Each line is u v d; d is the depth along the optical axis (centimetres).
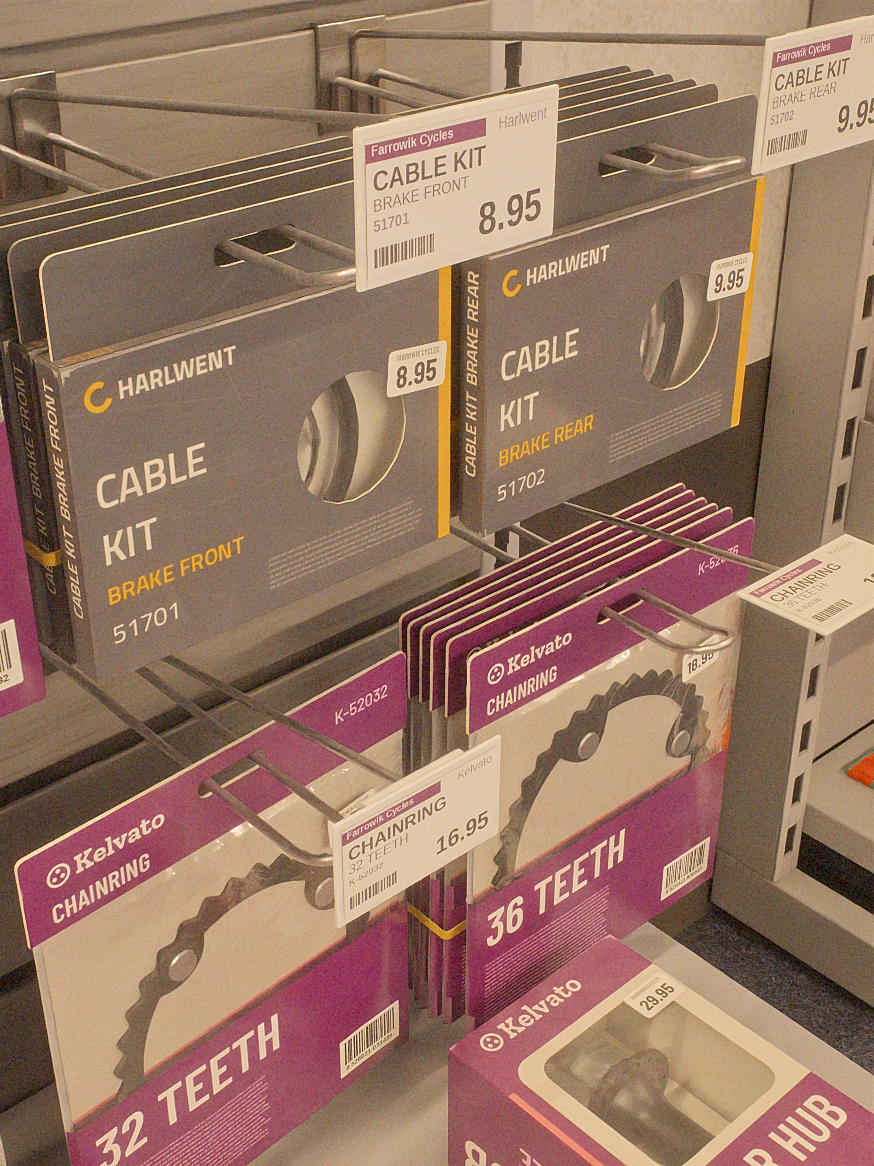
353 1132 73.3
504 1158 67.2
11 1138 73.0
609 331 57.5
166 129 60.4
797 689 115.6
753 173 47.5
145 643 49.4
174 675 71.5
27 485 47.8
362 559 54.7
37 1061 75.0
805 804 123.1
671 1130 66.5
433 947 71.9
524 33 57.0
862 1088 75.6
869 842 119.7
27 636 47.3
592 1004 69.8
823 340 103.0
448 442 55.4
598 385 58.3
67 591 48.1
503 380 54.6
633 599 70.7
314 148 52.4
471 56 69.4
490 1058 67.1
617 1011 75.4
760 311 104.3
